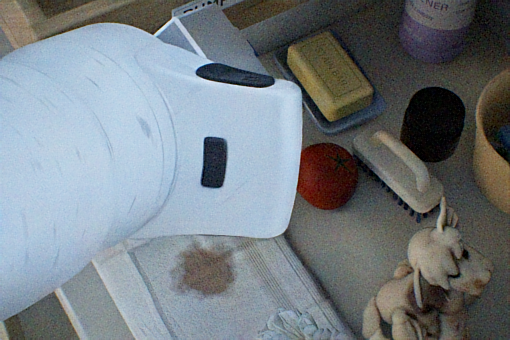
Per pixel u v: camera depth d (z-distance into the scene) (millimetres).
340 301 1038
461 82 1185
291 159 454
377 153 1093
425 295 954
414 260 935
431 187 1073
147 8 680
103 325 1017
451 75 1190
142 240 1055
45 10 727
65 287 1037
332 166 1054
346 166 1063
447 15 1133
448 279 931
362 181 1112
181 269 1040
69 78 415
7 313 369
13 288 359
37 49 436
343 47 1187
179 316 1013
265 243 1056
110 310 1025
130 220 439
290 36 1207
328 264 1059
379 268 1058
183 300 1022
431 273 925
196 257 1047
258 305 1022
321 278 1051
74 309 1025
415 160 1057
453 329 985
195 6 699
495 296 1046
